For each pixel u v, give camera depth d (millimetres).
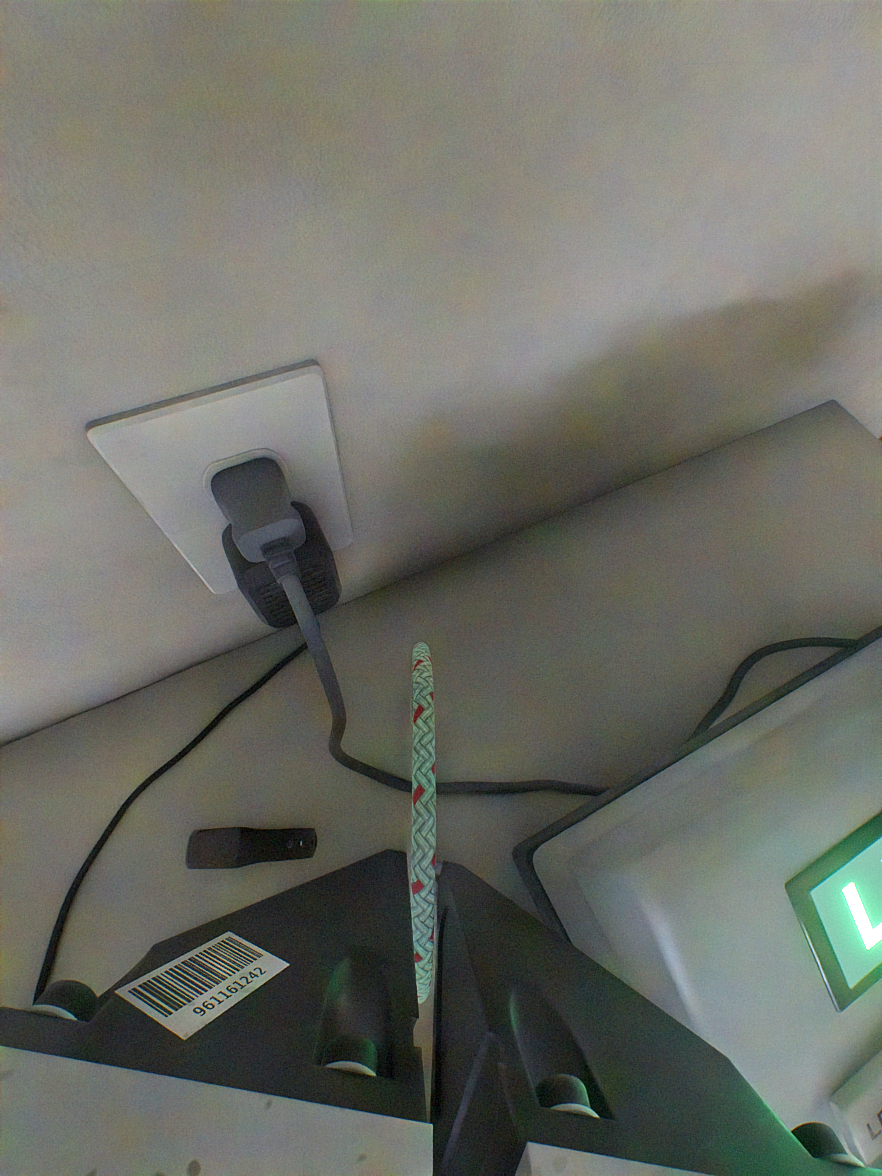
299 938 65
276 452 202
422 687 113
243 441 190
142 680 316
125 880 276
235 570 215
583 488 387
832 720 173
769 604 379
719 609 374
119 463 173
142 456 175
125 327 143
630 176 179
